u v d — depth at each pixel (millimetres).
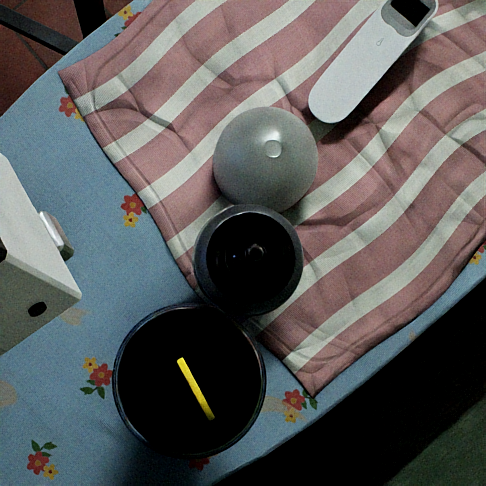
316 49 668
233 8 660
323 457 1259
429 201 683
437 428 992
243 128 617
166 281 670
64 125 657
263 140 610
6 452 668
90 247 664
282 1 664
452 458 875
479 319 1277
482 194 686
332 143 674
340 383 687
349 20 669
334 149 674
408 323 687
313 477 1205
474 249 688
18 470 669
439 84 678
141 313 670
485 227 688
